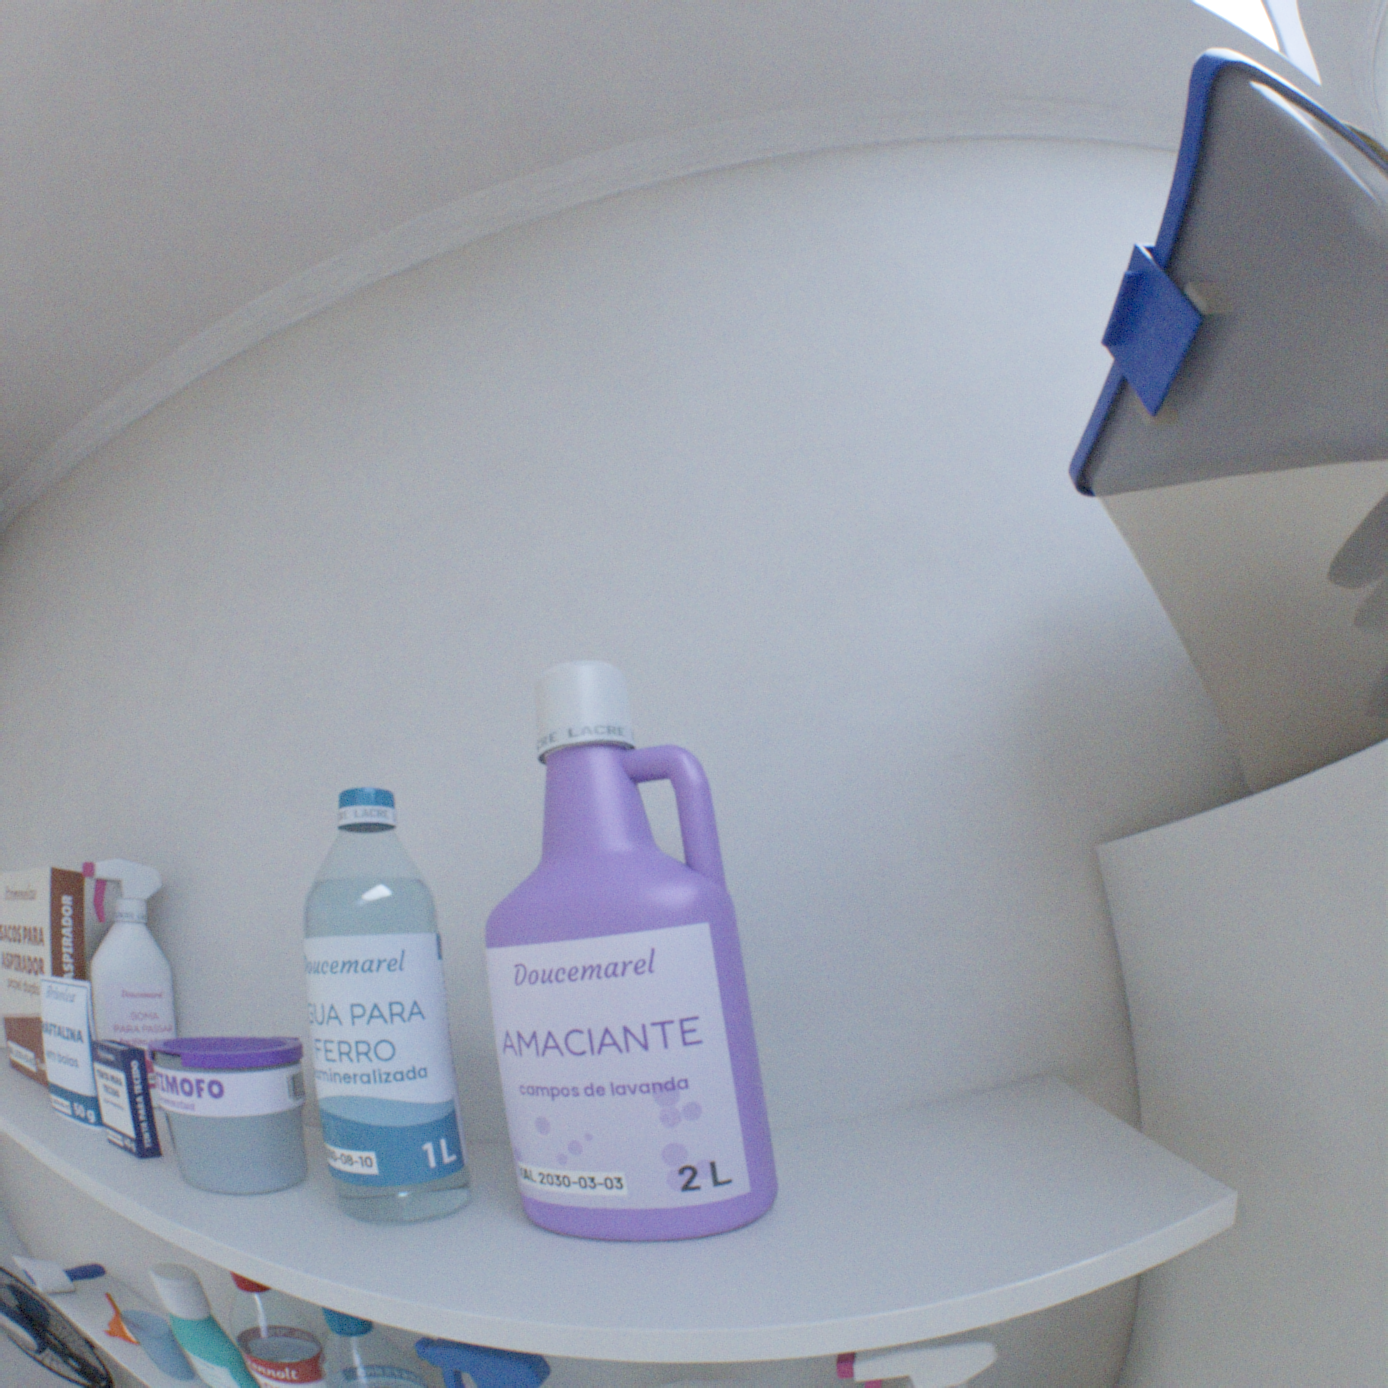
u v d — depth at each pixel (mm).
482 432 658
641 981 281
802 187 710
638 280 696
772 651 505
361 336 793
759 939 437
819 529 532
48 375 788
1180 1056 279
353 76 551
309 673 602
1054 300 568
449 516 626
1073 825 413
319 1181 315
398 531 636
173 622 689
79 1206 447
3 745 739
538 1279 206
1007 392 540
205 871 557
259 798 568
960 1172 253
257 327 865
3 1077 351
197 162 578
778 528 540
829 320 612
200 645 660
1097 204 613
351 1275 194
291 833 547
